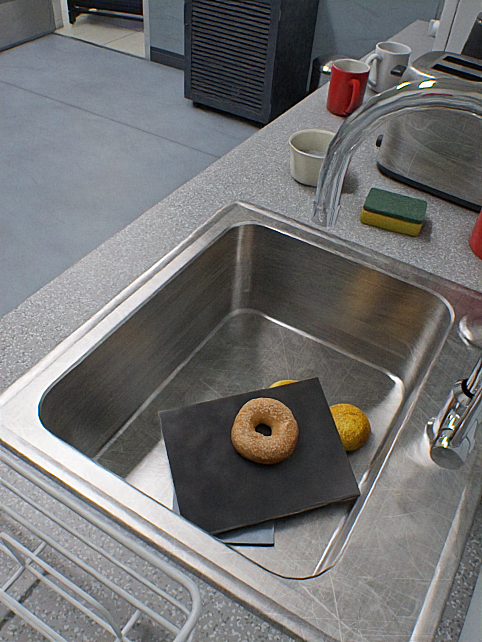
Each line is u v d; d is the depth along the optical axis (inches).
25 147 110.51
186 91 125.72
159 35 141.98
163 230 33.43
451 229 35.60
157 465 29.67
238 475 28.13
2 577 18.64
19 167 104.92
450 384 26.08
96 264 30.78
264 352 36.01
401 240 34.33
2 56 144.66
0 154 108.00
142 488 28.65
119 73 140.47
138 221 33.93
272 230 34.43
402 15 109.85
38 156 108.26
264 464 28.55
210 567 19.26
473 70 35.57
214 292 35.34
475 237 33.52
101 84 134.86
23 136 113.74
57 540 19.71
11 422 23.00
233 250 35.30
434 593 19.07
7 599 14.60
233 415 29.76
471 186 36.29
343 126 17.98
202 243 32.60
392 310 32.96
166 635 17.73
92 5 161.85
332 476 28.57
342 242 33.51
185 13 114.43
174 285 30.73
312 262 34.14
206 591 18.82
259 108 120.44
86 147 111.92
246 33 110.13
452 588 19.37
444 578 19.46
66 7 178.11
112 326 27.34
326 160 18.96
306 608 18.53
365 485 28.21
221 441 28.96
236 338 36.74
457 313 29.70
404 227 34.43
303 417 30.09
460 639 17.90
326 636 17.91
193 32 116.23
